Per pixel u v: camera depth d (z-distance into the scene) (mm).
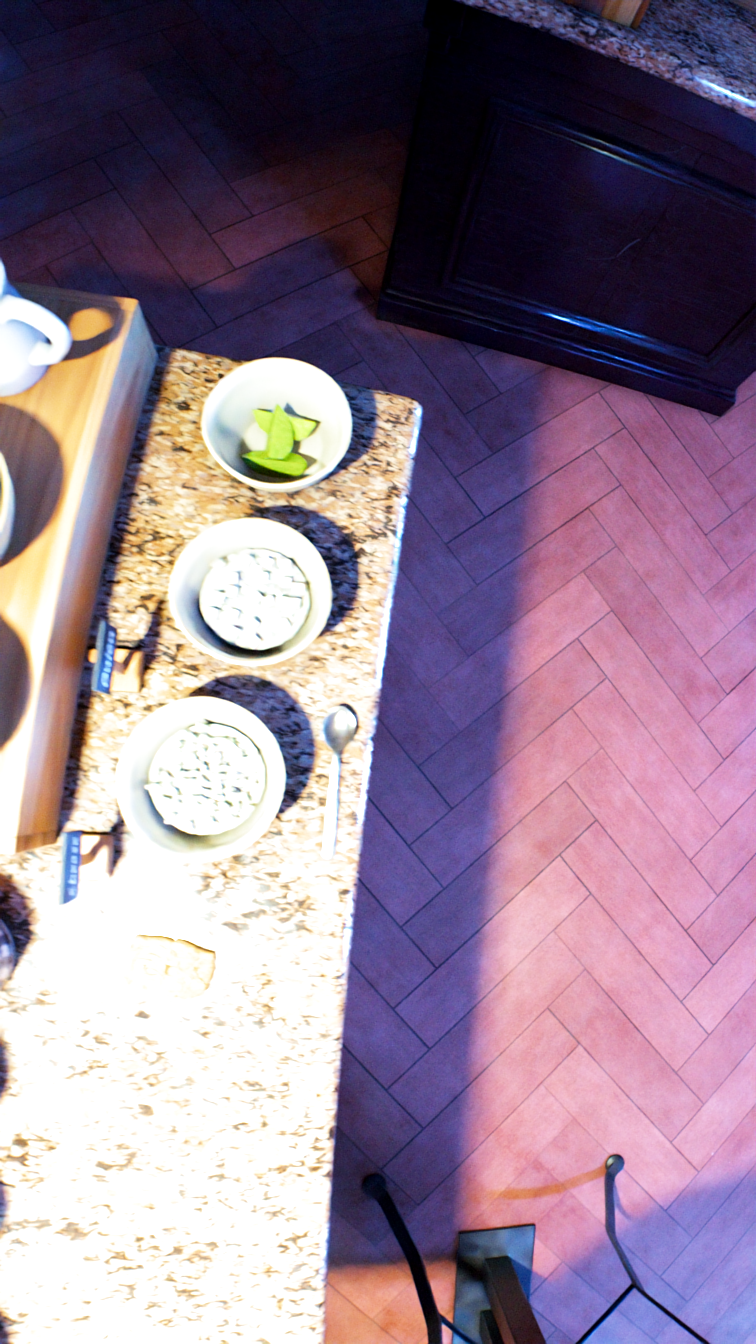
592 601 1721
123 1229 467
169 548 564
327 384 579
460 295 1554
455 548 1611
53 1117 464
